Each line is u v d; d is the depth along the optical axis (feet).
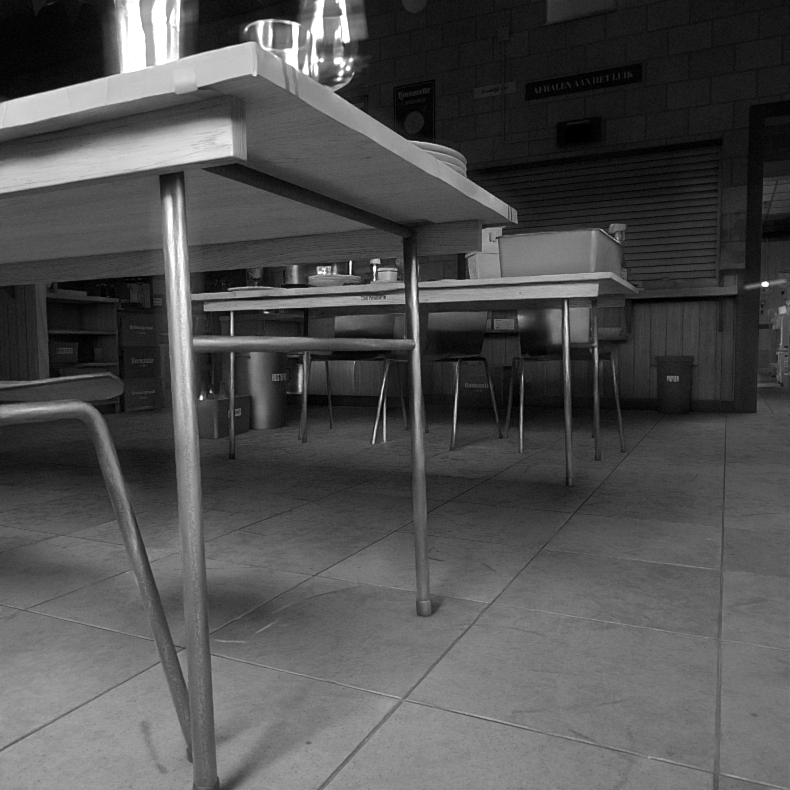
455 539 5.822
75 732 2.921
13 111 2.215
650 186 17.854
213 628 3.999
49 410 2.139
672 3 16.683
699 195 17.370
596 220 18.495
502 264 8.086
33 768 2.671
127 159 2.182
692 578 4.795
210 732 2.405
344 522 6.418
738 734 2.866
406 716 3.029
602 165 18.340
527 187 19.243
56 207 3.550
